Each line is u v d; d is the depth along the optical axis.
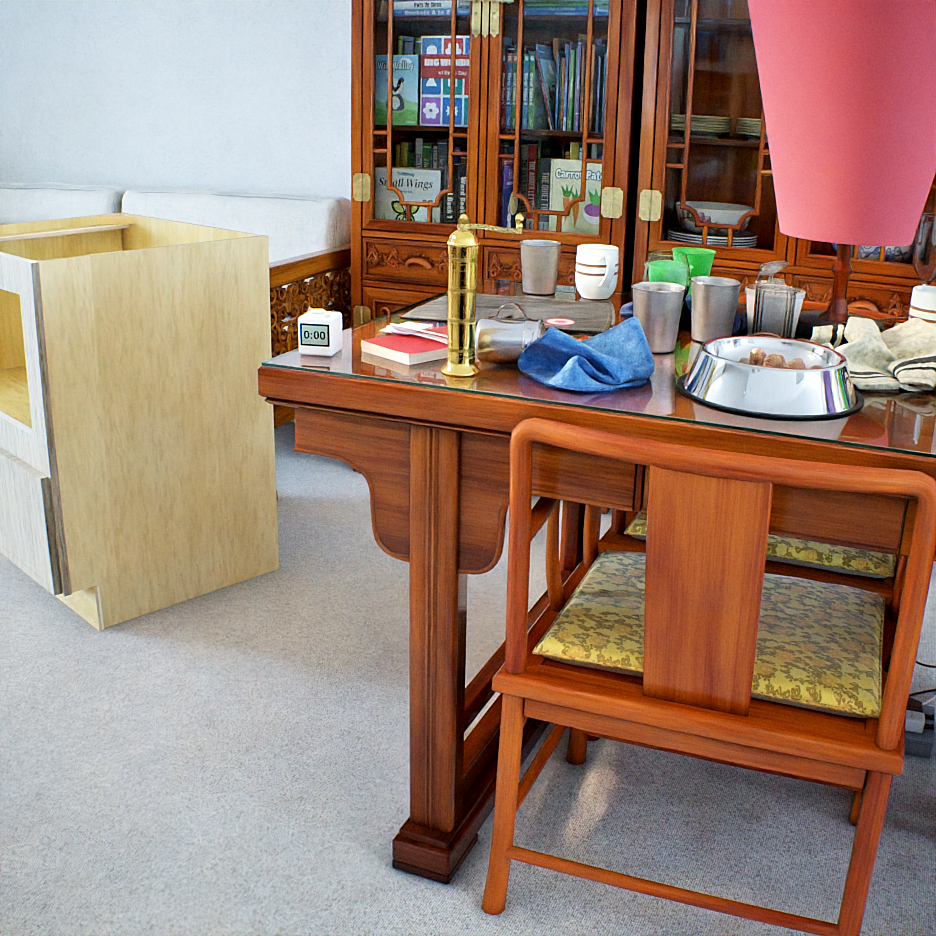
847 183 1.667
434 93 3.134
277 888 1.669
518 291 2.183
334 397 1.514
